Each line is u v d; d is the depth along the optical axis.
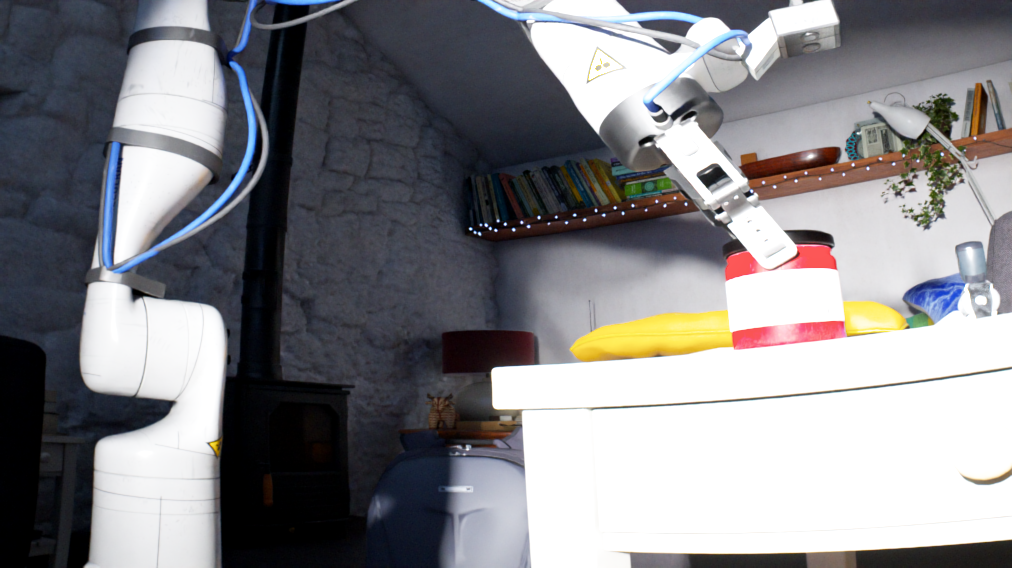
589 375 0.471
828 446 0.403
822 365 0.412
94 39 2.762
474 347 3.496
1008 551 0.794
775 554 0.921
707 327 1.174
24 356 1.288
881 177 3.523
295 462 2.256
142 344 0.540
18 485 1.173
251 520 2.018
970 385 0.383
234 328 2.849
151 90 0.641
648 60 0.568
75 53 2.681
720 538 0.410
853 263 3.445
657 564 0.984
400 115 4.091
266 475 2.085
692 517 0.416
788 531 0.398
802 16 0.569
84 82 2.679
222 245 2.929
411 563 1.259
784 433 0.417
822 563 0.762
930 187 3.424
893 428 0.391
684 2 3.574
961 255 0.522
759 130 3.925
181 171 0.624
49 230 2.403
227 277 2.914
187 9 0.683
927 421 0.385
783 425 0.419
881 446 0.390
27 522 1.161
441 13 3.846
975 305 0.498
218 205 0.611
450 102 4.259
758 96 3.881
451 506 1.331
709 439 0.435
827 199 3.625
